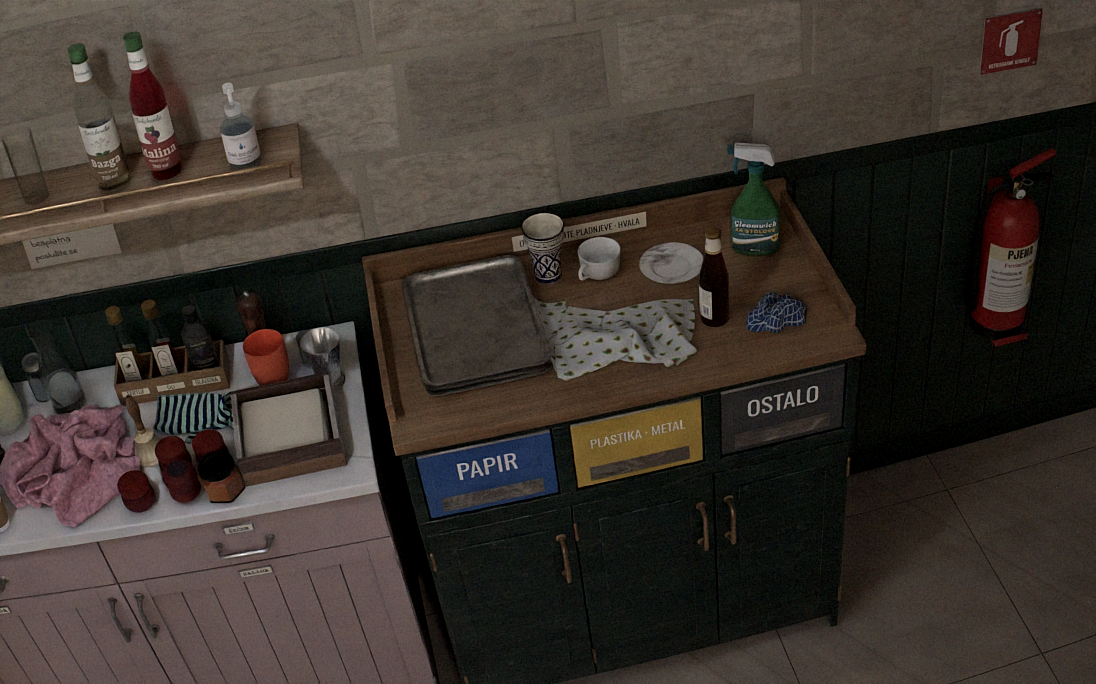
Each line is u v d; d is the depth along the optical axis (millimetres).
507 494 2672
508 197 2902
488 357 2655
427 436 2508
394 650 2868
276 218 2741
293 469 2529
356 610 2760
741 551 2990
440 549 2697
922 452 3799
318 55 2580
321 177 2726
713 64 2887
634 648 3074
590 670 3079
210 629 2661
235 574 2587
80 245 2612
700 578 3006
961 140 3208
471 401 2589
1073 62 3203
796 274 2915
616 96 2854
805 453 2878
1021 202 3223
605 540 2828
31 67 2379
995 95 3179
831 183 3163
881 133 3132
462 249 2902
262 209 2719
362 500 2581
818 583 3150
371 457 2591
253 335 2712
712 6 2810
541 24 2702
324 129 2671
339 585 2701
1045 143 3312
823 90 3014
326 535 2603
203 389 2719
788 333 2759
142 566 2498
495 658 2942
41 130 2455
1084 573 3440
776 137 3042
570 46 2753
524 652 2960
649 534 2861
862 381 3565
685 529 2888
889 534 3571
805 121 3044
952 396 3717
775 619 3186
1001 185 3199
